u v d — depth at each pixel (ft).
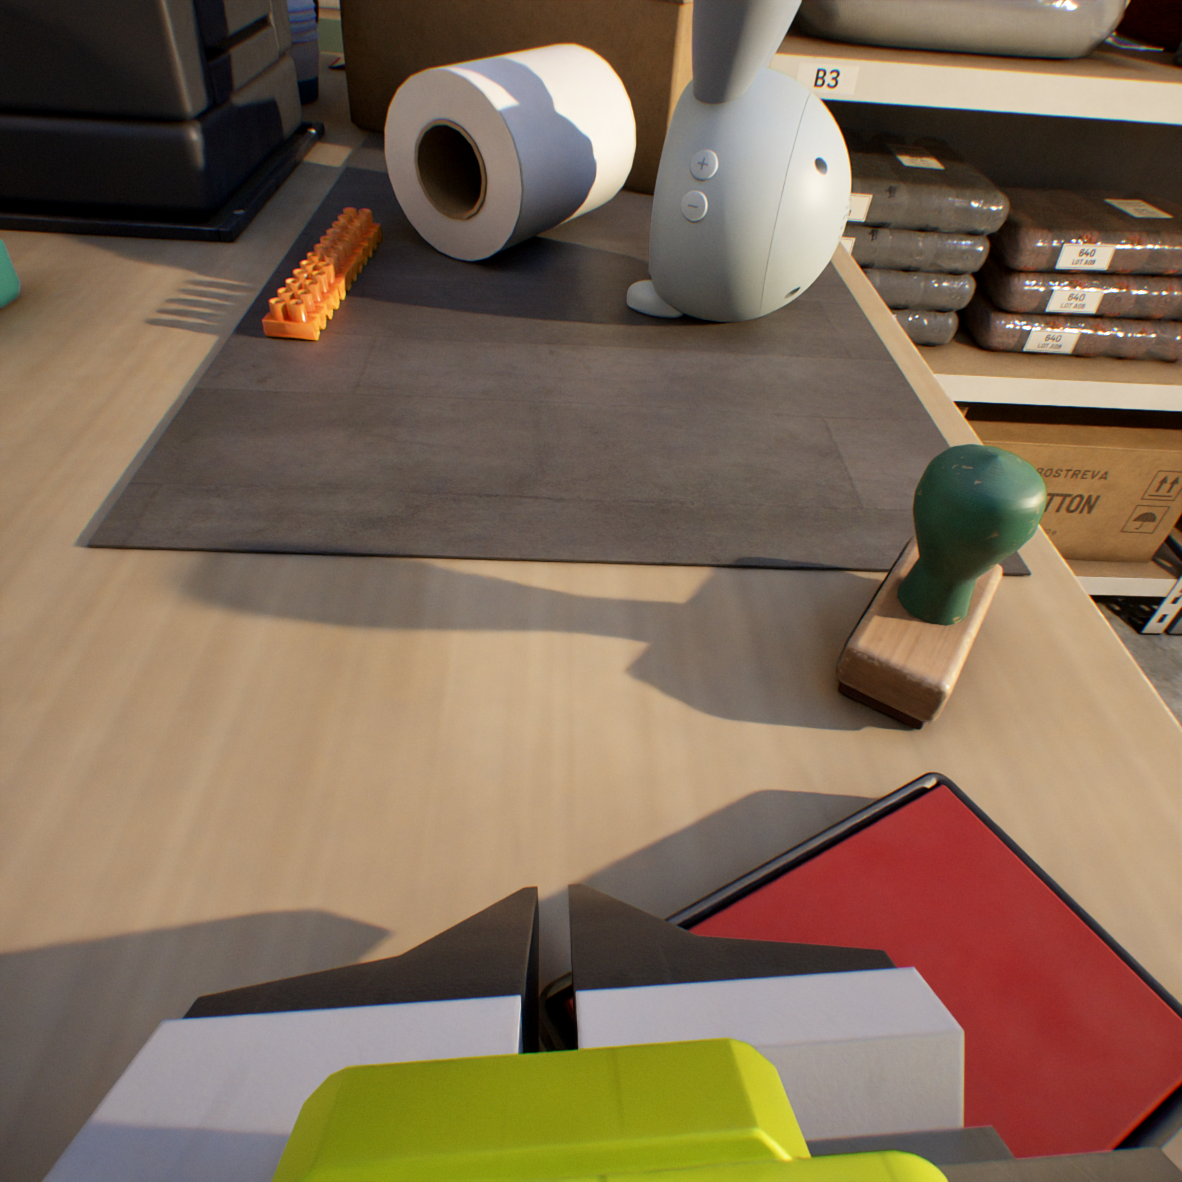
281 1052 0.261
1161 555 5.068
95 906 0.512
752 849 0.573
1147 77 3.193
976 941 0.487
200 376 1.004
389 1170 0.166
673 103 1.523
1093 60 3.428
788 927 0.486
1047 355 4.179
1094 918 0.551
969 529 0.592
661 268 1.110
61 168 1.269
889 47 3.316
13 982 0.476
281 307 1.050
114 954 0.491
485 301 1.212
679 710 0.662
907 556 0.737
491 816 0.578
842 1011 0.271
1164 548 5.125
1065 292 3.923
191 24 1.216
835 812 0.600
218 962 0.492
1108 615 5.315
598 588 0.765
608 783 0.605
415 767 0.604
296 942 0.504
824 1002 0.276
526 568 0.779
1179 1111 0.430
